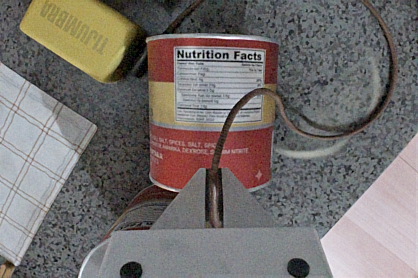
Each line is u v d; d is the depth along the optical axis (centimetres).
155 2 27.6
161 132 21.3
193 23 27.8
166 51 19.9
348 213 124.5
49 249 32.6
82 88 29.3
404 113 28.3
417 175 120.3
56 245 32.5
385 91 28.0
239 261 9.3
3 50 29.0
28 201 31.6
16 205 31.7
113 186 31.0
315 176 29.8
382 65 27.6
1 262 33.4
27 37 28.6
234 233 10.2
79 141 30.1
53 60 28.9
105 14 24.9
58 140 30.2
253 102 20.3
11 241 32.6
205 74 19.2
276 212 30.7
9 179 31.2
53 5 24.9
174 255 9.5
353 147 29.1
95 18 25.0
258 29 27.6
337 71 27.9
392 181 121.2
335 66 27.9
